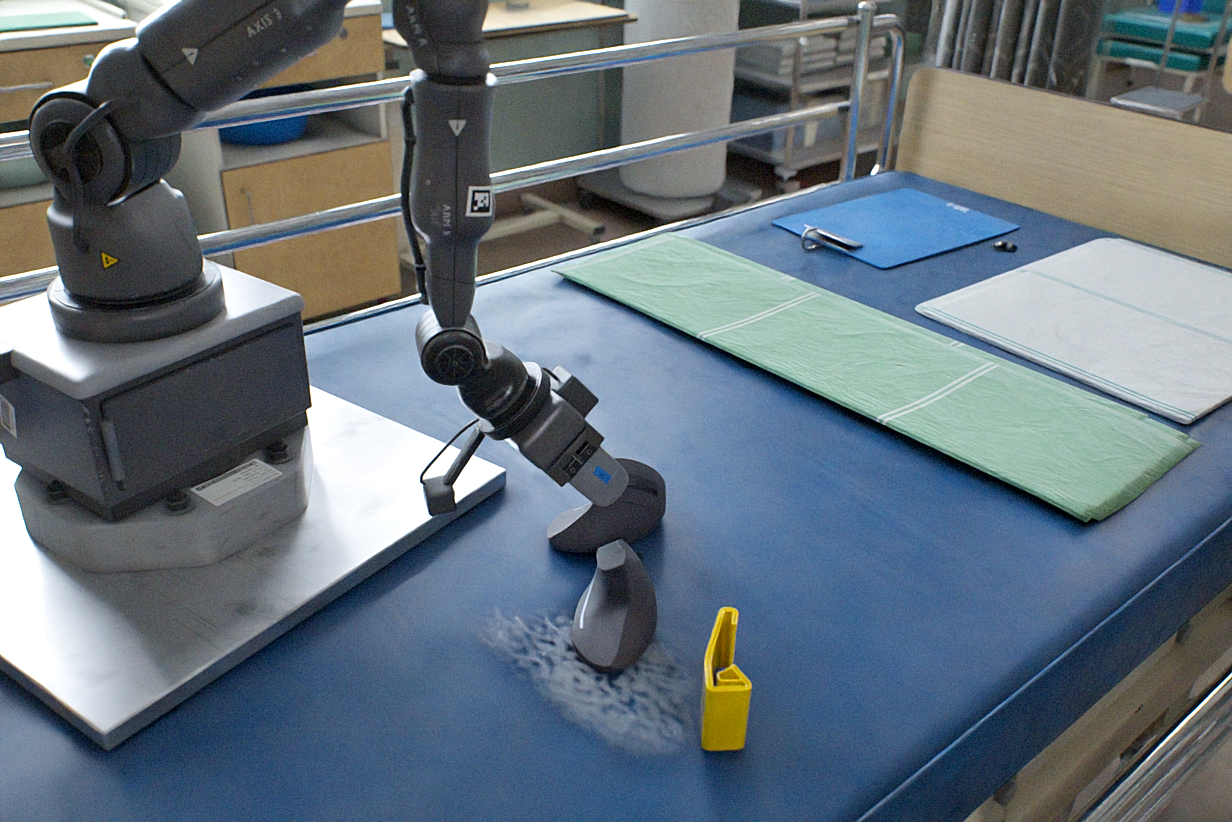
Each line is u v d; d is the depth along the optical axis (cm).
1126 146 172.9
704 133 170.4
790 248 160.4
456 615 87.1
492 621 86.6
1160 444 112.0
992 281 150.7
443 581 90.7
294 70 259.4
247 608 83.9
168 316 83.6
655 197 374.3
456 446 109.3
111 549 86.0
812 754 75.7
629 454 108.3
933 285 149.4
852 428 115.4
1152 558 96.8
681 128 359.9
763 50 389.7
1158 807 100.4
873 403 116.8
